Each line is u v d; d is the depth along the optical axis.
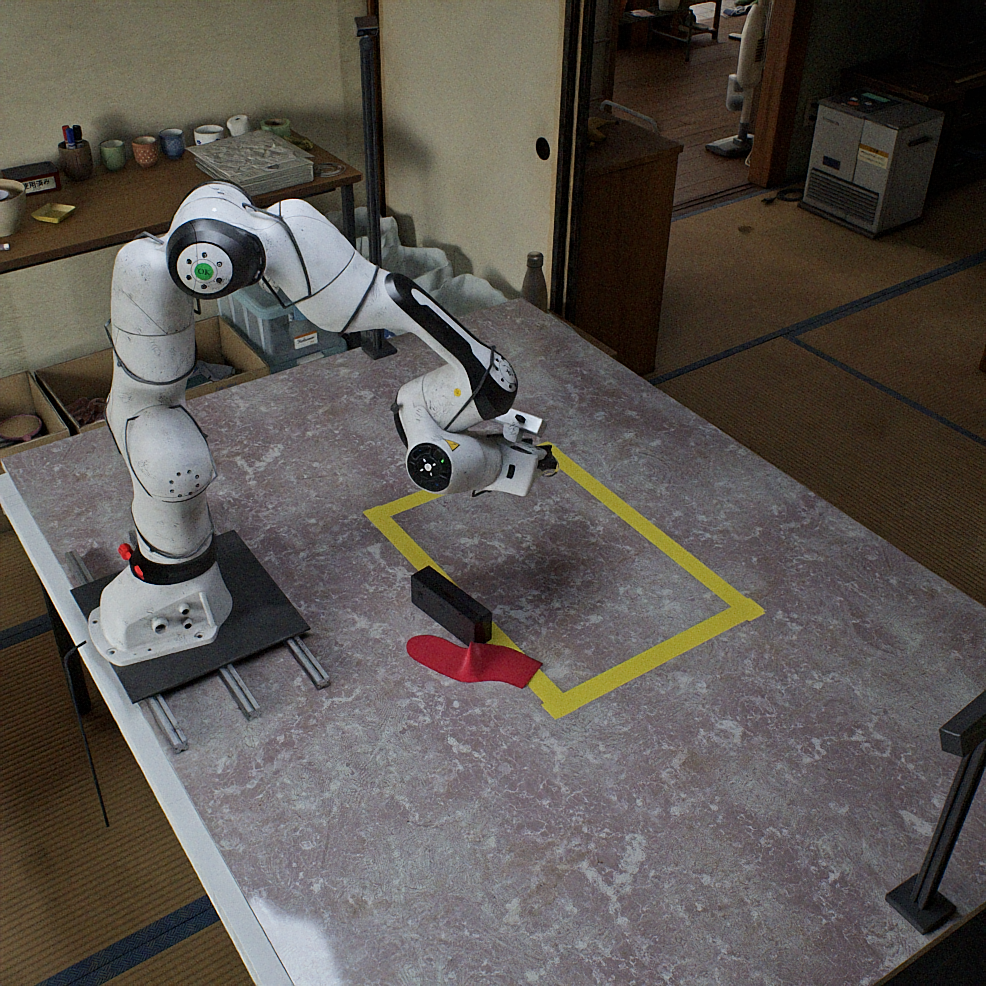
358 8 3.658
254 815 1.581
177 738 1.671
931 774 1.631
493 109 3.305
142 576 1.761
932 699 1.746
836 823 1.565
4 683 2.735
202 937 2.197
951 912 1.446
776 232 4.776
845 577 1.973
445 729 1.704
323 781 1.628
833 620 1.887
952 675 1.786
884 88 4.844
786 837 1.547
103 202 3.160
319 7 3.584
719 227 4.820
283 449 2.295
